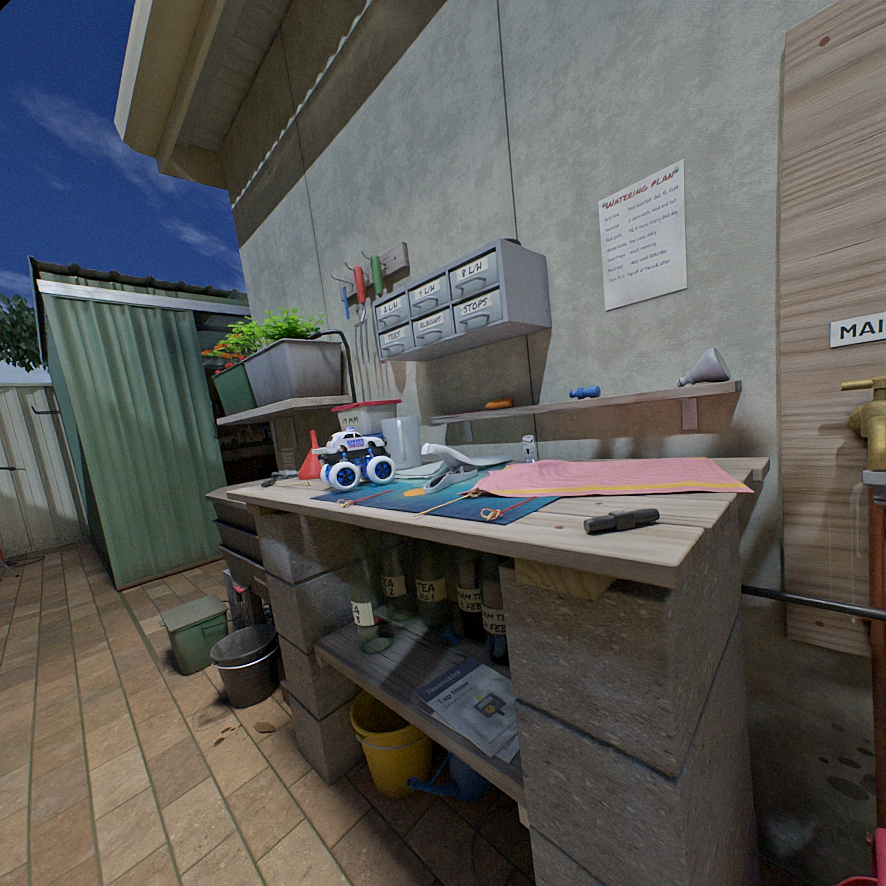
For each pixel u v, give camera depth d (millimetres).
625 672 385
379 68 1123
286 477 1462
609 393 829
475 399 1082
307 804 986
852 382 529
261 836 927
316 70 1317
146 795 1081
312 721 1025
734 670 590
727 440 700
